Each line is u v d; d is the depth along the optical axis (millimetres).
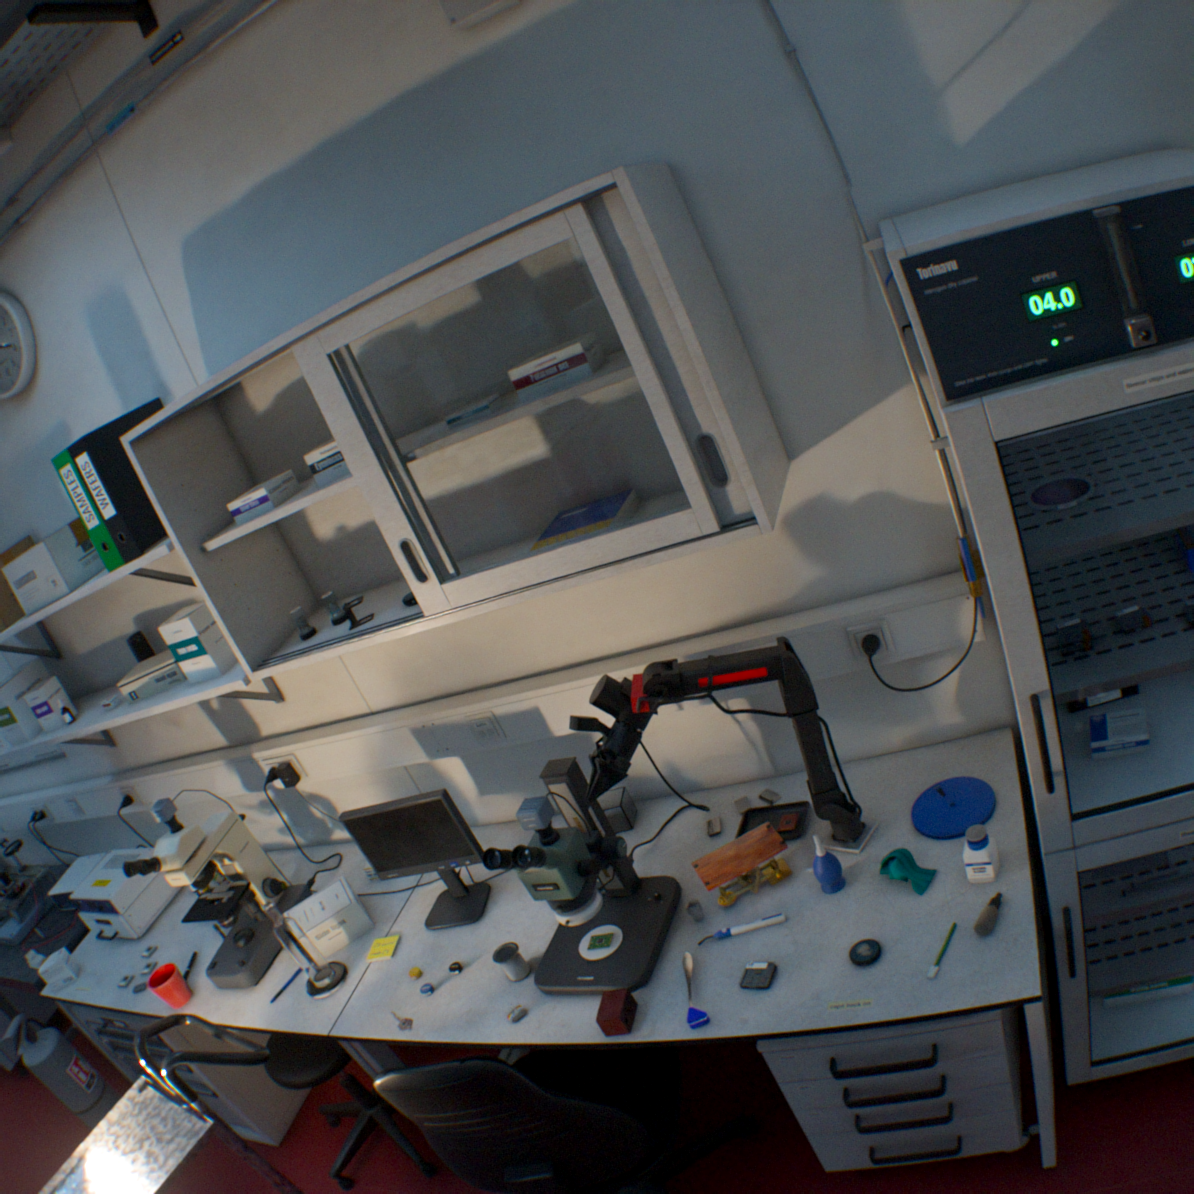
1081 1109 1645
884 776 1922
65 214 1846
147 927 2586
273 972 2145
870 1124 1592
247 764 2482
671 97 1444
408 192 1649
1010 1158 1627
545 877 1639
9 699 2447
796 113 1404
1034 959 1309
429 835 2001
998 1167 1621
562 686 2040
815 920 1629
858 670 1828
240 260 1806
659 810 2168
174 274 1862
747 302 1603
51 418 2171
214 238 1793
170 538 1925
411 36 1480
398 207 1669
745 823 1975
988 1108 1496
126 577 2370
